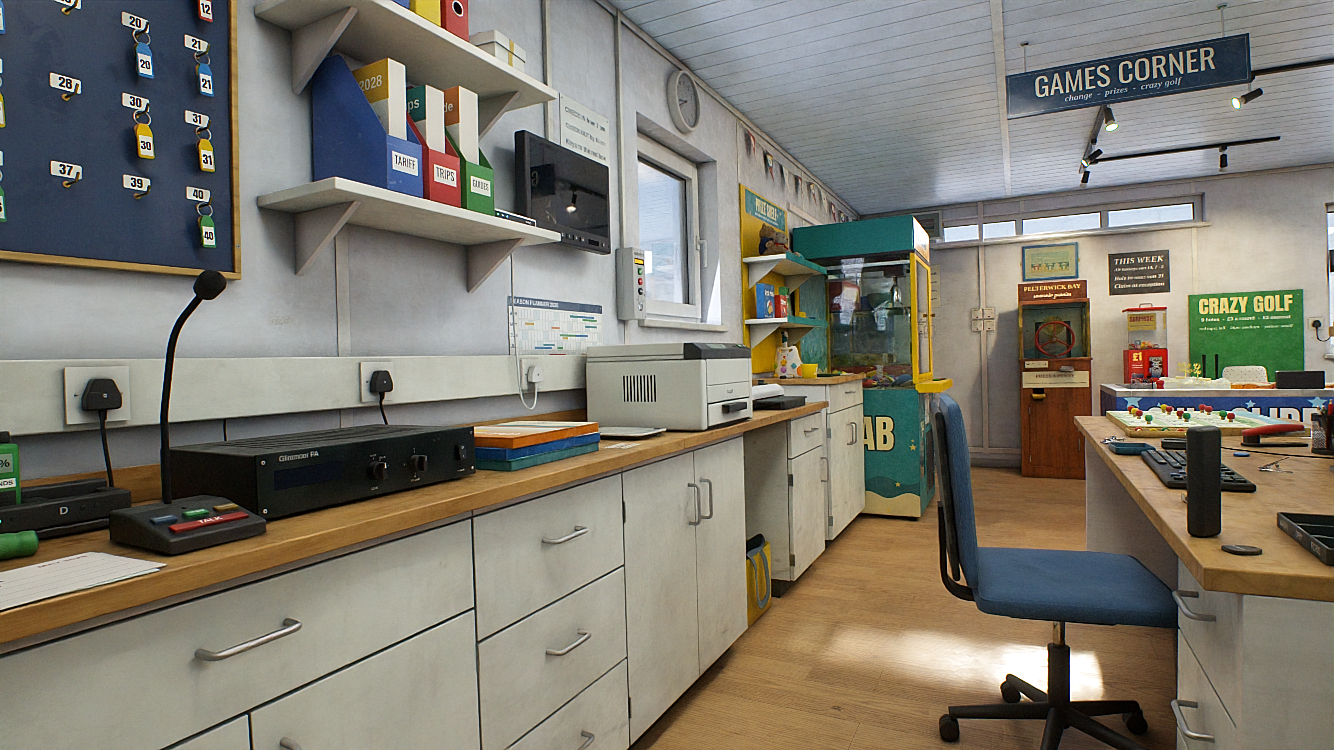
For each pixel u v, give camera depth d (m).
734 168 3.581
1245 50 2.506
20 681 0.626
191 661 0.765
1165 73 2.629
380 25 1.374
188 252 1.187
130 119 1.106
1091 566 1.683
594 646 1.501
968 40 2.842
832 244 4.274
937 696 1.977
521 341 2.019
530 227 1.693
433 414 1.714
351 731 0.950
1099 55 2.996
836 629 2.501
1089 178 5.182
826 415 3.443
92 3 1.055
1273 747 0.784
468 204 1.500
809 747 1.740
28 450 0.993
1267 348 4.992
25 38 0.978
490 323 1.907
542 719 1.333
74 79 1.034
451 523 1.138
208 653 0.761
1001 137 4.144
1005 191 5.566
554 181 2.032
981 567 1.719
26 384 0.954
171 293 1.177
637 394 2.087
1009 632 2.413
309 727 0.894
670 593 1.828
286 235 1.372
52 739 0.646
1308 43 2.865
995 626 2.472
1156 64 2.642
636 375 2.088
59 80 1.017
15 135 0.969
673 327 2.852
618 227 2.528
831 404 3.457
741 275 3.630
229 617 0.806
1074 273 5.591
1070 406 5.236
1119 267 5.443
